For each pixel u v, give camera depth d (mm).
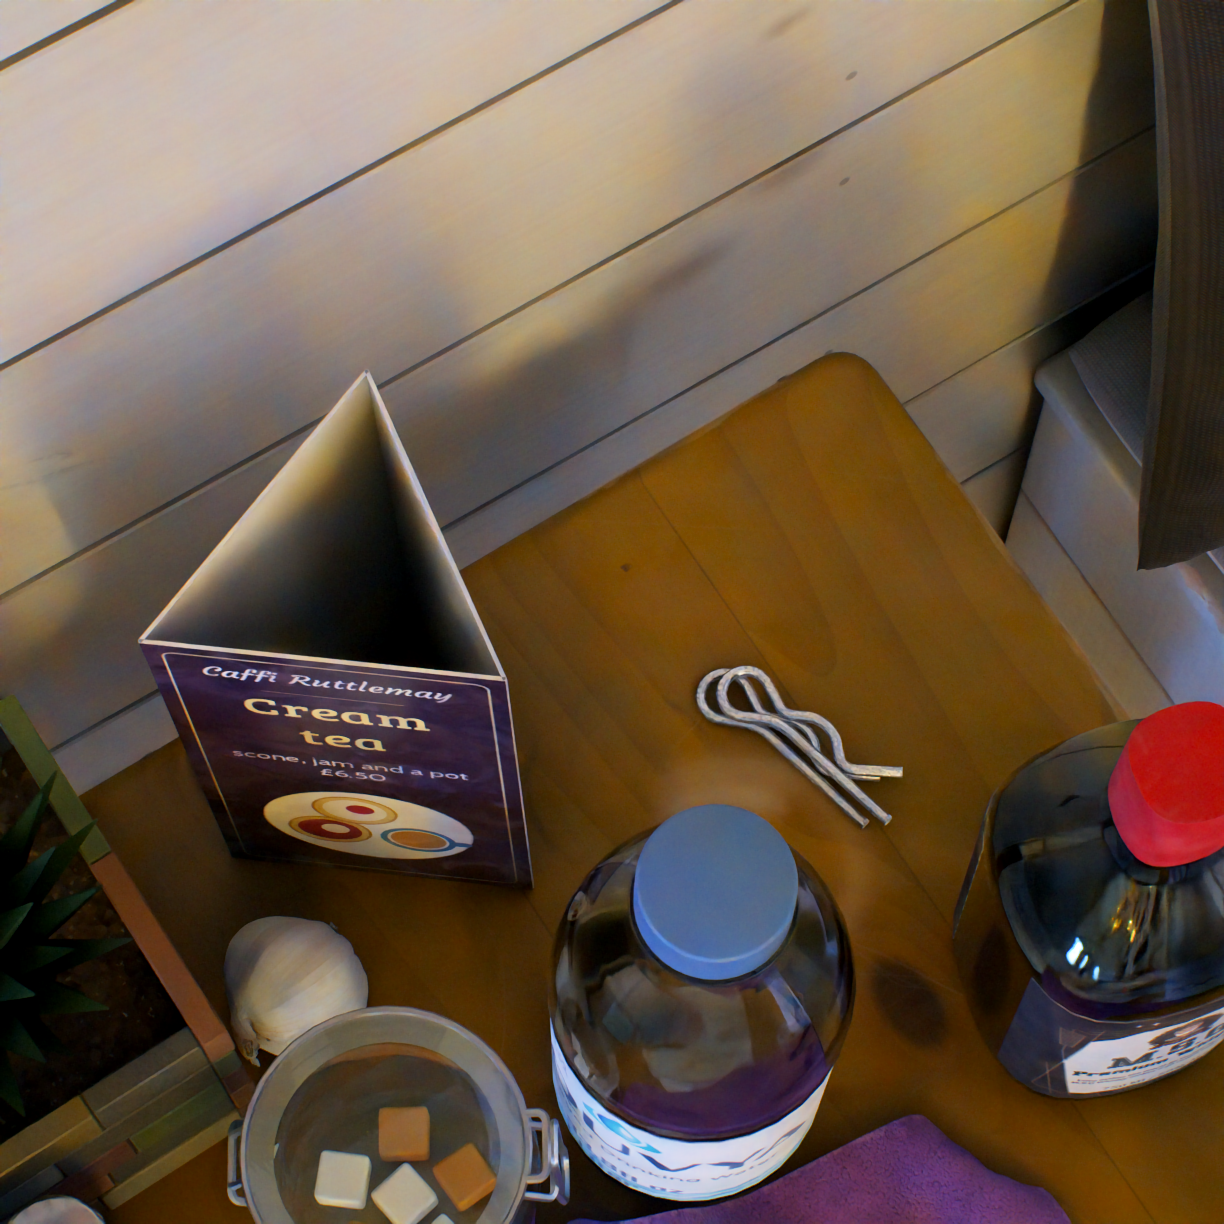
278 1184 979
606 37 1027
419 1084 964
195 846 1095
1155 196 1424
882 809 1089
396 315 1105
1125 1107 1060
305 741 963
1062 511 1601
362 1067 1040
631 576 1127
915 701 1110
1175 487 1344
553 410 1251
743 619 1121
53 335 992
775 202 1201
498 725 928
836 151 1193
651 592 1125
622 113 1071
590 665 1116
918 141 1227
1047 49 1222
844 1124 1059
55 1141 950
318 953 1031
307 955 1030
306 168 985
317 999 1029
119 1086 955
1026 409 1580
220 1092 1010
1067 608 1674
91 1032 980
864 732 1106
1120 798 886
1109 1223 1047
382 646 1096
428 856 1065
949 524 1133
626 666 1116
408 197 1038
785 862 817
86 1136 964
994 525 1718
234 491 1152
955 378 1482
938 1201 1039
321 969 1028
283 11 903
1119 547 1552
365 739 955
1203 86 1143
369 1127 1061
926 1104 1061
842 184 1222
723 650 1117
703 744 1106
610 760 1104
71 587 1144
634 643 1119
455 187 1050
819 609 1122
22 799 1006
